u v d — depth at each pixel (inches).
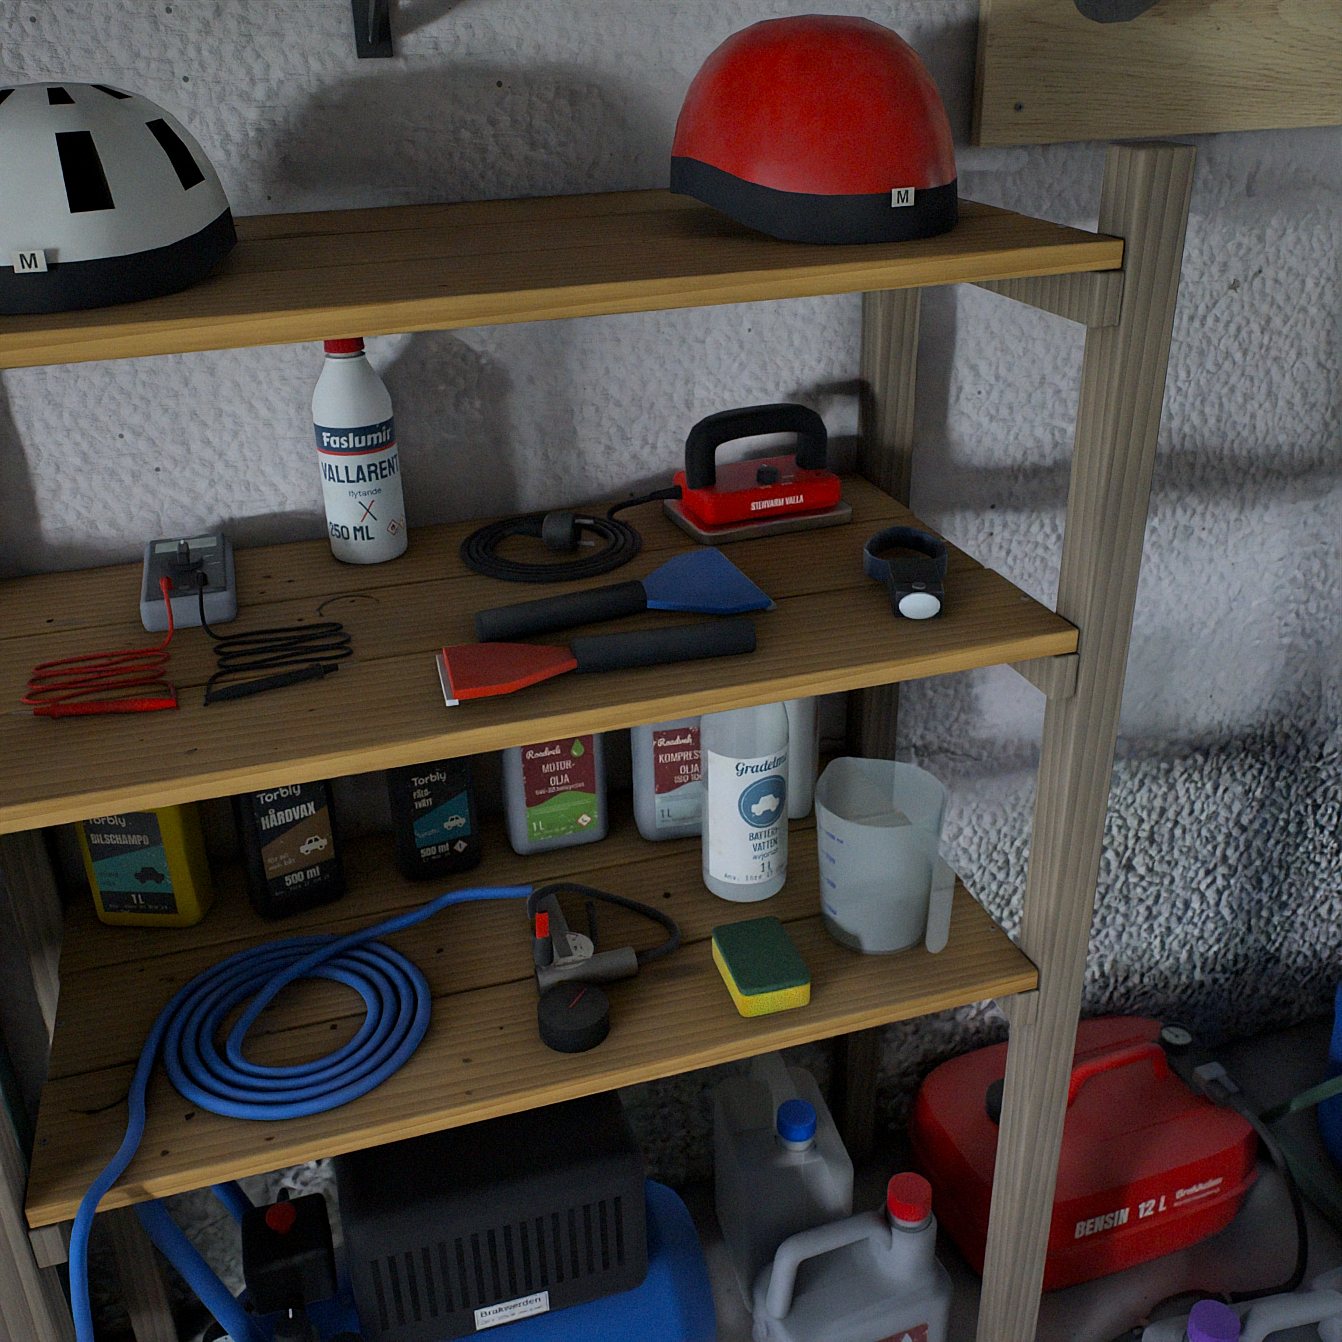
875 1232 56.56
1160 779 70.87
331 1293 51.02
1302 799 74.54
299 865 52.00
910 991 47.92
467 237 41.00
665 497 51.69
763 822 51.18
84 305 32.48
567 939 49.34
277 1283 50.01
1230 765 71.91
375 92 46.38
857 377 56.13
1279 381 62.48
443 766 52.70
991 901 70.68
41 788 35.73
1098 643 43.10
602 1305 53.48
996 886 70.39
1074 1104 68.19
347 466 47.53
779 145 37.85
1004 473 60.08
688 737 54.68
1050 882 47.19
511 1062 45.24
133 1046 46.41
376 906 53.23
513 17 46.69
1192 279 58.97
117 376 47.73
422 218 44.82
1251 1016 81.12
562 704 39.21
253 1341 48.48
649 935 51.15
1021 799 68.48
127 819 50.00
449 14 46.06
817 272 35.41
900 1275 57.27
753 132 38.24
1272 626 68.51
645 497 51.65
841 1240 56.01
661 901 53.04
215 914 53.03
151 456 49.14
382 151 47.17
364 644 43.22
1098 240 37.66
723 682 40.20
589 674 40.90
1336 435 64.67
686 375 53.94
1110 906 73.74
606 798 56.29
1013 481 60.38
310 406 50.11
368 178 47.42
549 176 49.18
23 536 49.00
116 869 51.05
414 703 39.50
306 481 51.18
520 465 53.40
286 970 48.45
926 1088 69.88
